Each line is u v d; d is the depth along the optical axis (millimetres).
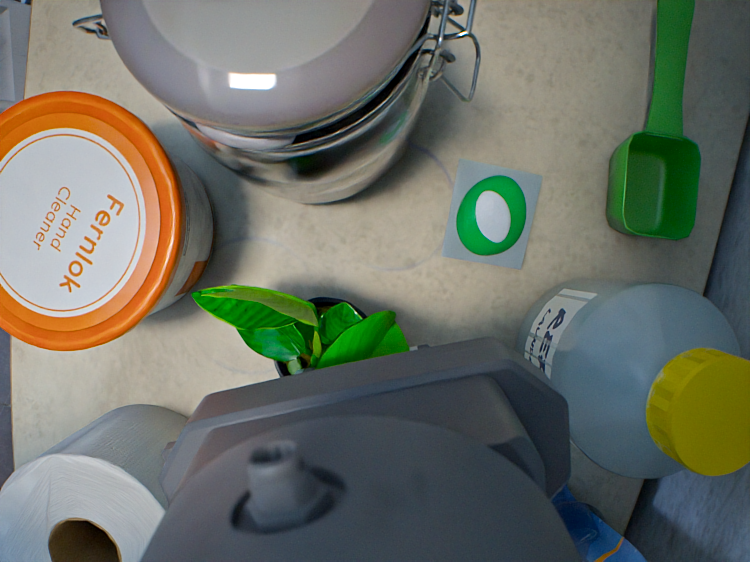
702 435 189
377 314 211
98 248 227
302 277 317
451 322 325
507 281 315
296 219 304
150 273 232
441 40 139
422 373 147
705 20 251
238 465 86
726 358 179
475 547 65
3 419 1224
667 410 189
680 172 271
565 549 81
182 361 336
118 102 278
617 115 275
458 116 280
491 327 325
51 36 262
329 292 320
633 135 251
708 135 276
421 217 302
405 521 66
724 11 249
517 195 279
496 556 65
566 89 271
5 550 277
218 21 125
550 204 297
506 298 318
